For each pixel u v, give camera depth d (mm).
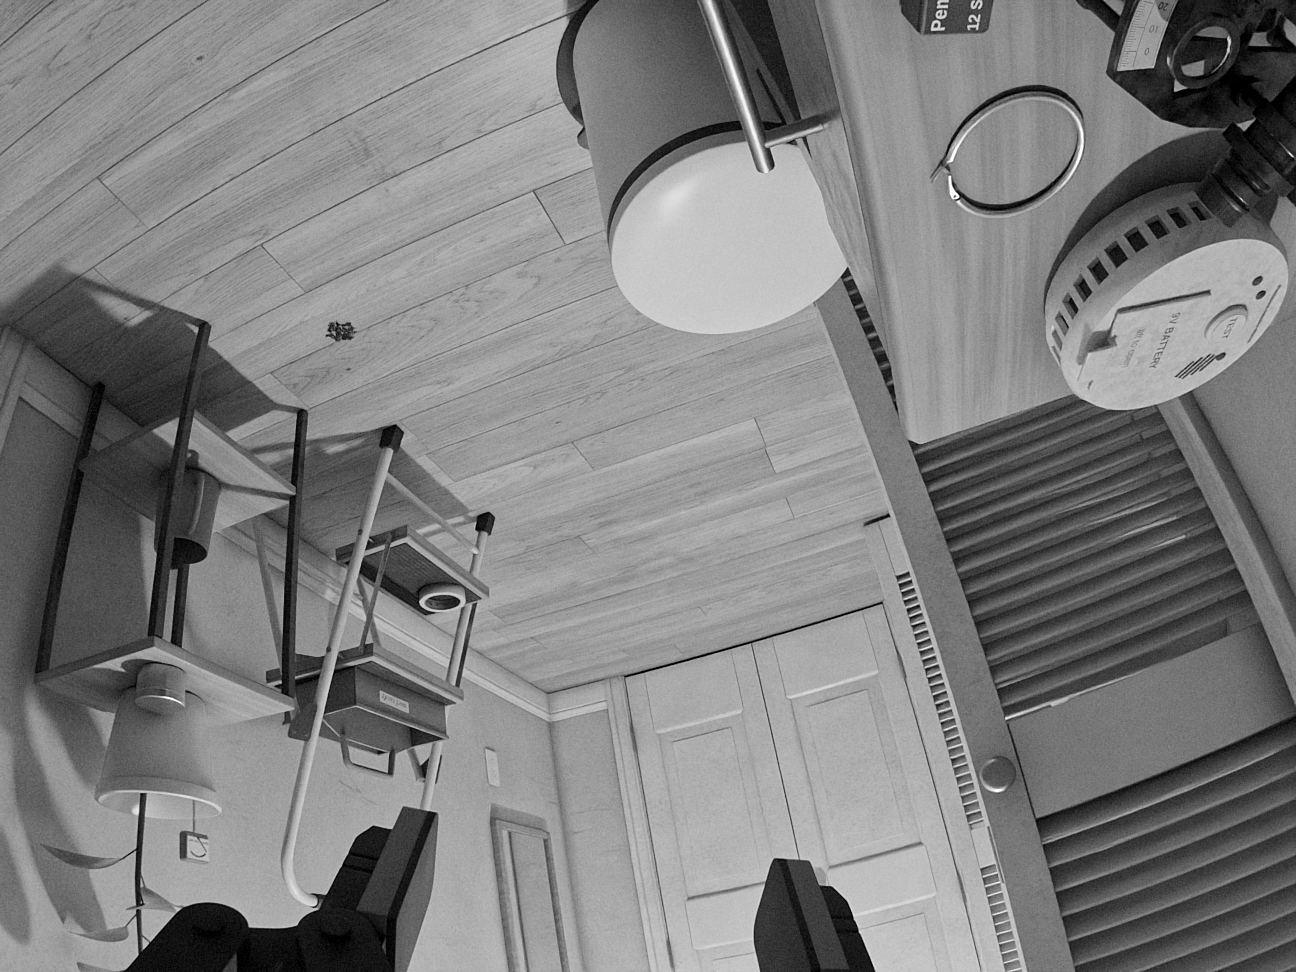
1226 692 664
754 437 1904
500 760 2597
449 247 1306
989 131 296
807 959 123
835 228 495
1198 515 760
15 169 976
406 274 1336
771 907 149
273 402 1532
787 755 2742
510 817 2517
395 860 131
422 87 1053
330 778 1760
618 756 2913
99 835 1103
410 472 1801
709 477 2016
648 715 2972
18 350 1221
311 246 1245
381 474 1615
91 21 837
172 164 1055
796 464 2031
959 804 1896
